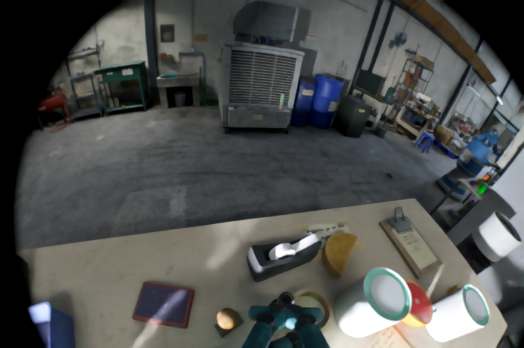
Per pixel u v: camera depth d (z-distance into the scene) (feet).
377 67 13.641
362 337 1.122
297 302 1.232
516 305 3.186
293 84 8.223
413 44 12.265
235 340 1.004
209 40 9.323
